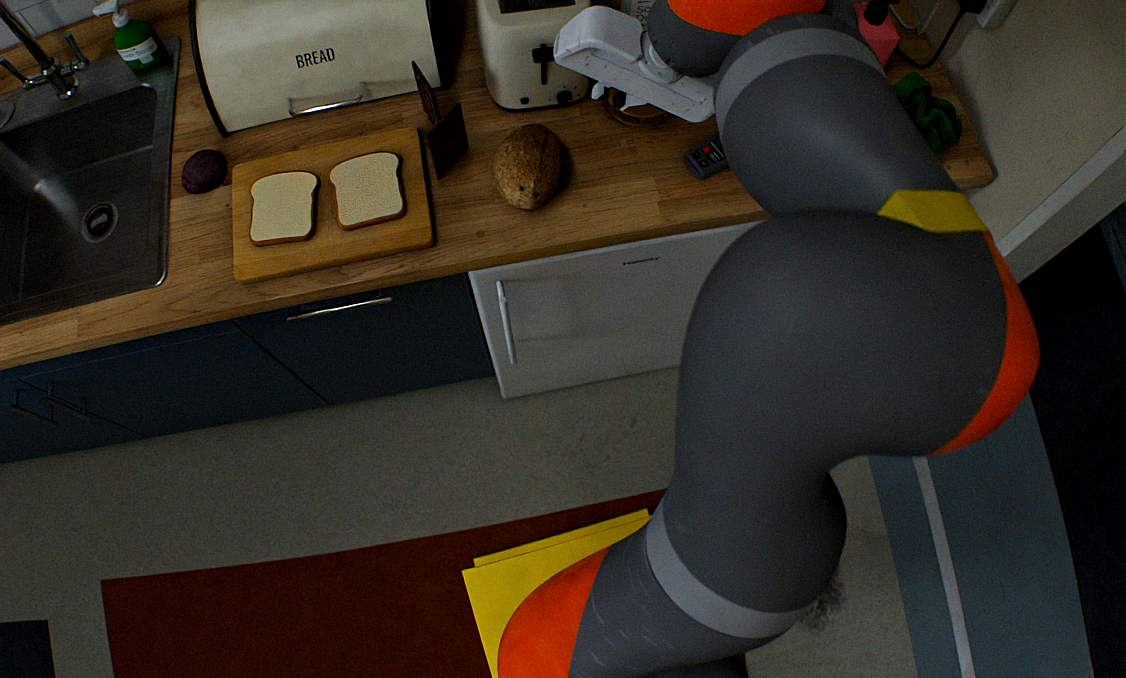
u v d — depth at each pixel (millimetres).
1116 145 843
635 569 540
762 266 375
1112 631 1736
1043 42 953
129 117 1247
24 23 1117
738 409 385
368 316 1304
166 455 1879
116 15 1068
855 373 358
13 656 1669
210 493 1852
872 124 457
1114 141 846
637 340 1647
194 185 1096
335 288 1072
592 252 1159
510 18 990
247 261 1053
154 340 1194
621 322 1506
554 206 1110
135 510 1828
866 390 361
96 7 1042
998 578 1803
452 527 1843
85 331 1038
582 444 1915
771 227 393
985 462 1906
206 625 1736
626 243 1160
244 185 1093
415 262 1079
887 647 1751
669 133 1154
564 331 1487
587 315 1425
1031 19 964
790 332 357
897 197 413
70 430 1554
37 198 1302
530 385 1823
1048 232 1101
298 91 1104
